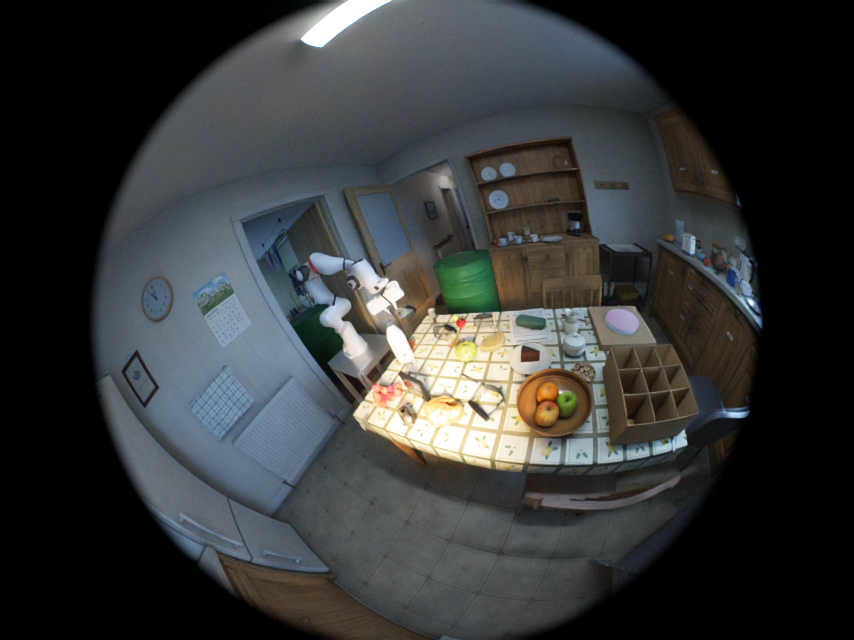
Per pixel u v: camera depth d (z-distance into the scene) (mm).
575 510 179
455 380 770
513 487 783
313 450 1262
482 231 2182
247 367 994
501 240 1805
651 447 194
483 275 1687
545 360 660
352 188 1685
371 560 506
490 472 926
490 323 989
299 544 485
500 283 2032
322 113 661
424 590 295
